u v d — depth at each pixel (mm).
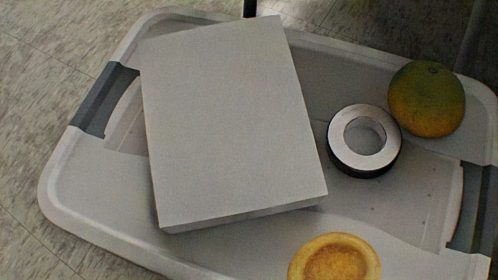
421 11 815
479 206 362
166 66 390
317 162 357
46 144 734
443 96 353
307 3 845
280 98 377
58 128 749
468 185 376
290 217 384
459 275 335
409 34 785
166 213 344
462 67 565
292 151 361
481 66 734
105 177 417
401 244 358
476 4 502
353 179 398
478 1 496
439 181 384
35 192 686
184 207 346
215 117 372
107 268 611
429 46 767
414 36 782
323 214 382
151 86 384
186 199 348
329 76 455
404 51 765
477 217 358
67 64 827
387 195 386
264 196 348
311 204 377
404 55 760
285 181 352
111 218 394
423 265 345
